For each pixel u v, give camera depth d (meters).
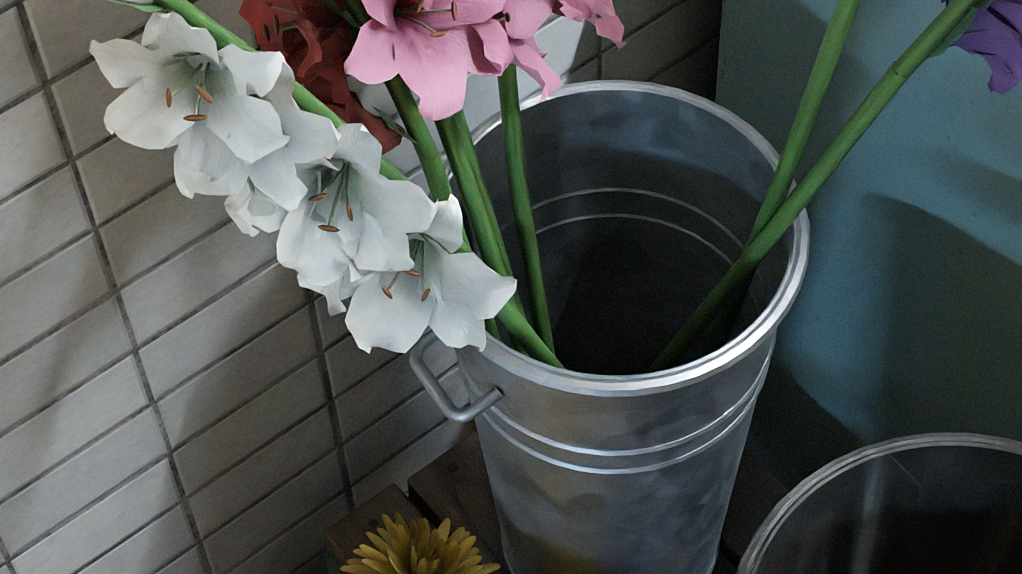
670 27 1.144
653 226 1.037
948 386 1.126
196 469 1.119
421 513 1.202
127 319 0.989
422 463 1.290
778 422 1.332
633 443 0.926
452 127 0.846
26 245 0.904
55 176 0.887
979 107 0.960
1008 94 0.936
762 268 0.982
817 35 1.040
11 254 0.902
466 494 1.208
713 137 0.968
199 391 1.071
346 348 1.139
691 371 0.874
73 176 0.895
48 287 0.933
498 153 0.970
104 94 0.874
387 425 1.228
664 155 0.995
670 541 1.033
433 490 1.211
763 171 0.948
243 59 0.601
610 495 0.973
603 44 1.110
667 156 0.995
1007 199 0.982
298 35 0.778
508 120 0.904
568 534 1.021
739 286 0.948
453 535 1.065
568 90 0.968
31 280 0.922
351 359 1.151
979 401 1.107
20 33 0.818
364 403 1.193
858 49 1.017
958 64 0.955
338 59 0.793
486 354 0.886
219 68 0.624
